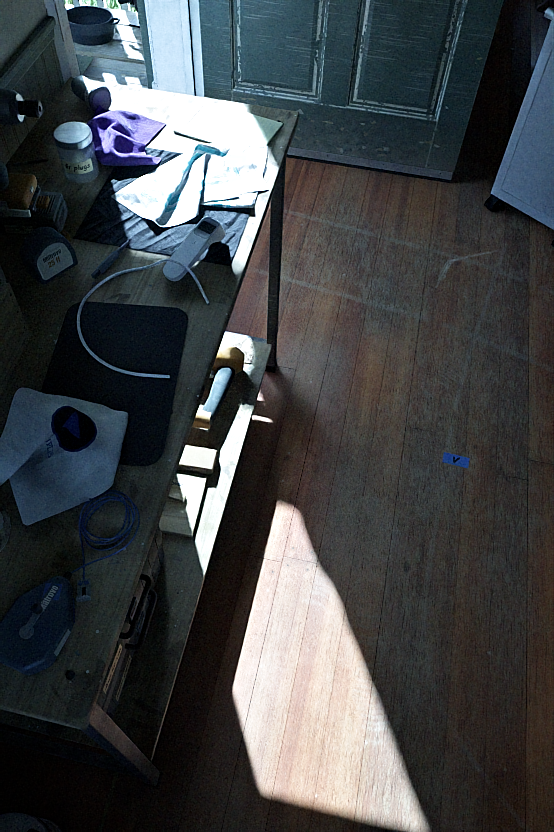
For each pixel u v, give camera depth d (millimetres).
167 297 1108
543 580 1744
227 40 2391
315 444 1960
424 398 2064
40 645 759
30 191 1135
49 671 772
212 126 1375
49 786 1451
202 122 1382
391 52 2307
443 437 1985
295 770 1481
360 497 1866
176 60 2542
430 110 2449
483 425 2014
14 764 1473
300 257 2401
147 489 908
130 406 979
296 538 1792
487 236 2492
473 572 1752
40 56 1398
